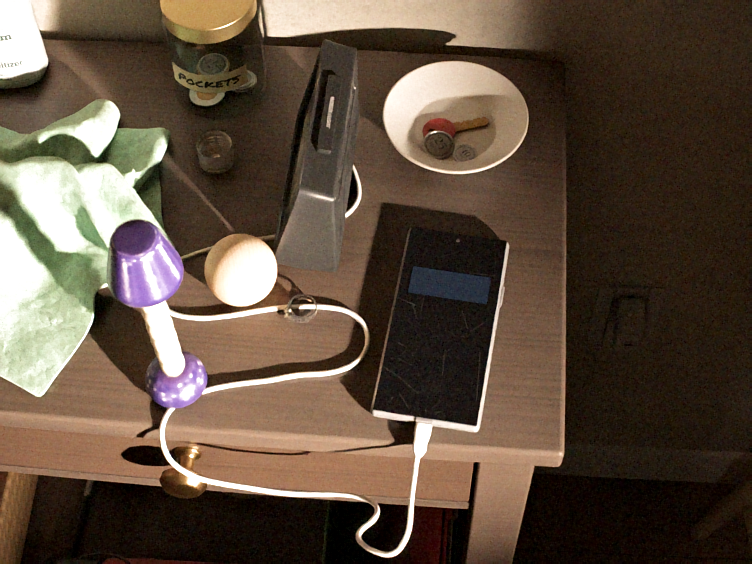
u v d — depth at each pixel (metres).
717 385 1.487
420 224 0.951
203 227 0.954
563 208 0.957
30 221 0.927
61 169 0.928
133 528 1.500
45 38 1.079
